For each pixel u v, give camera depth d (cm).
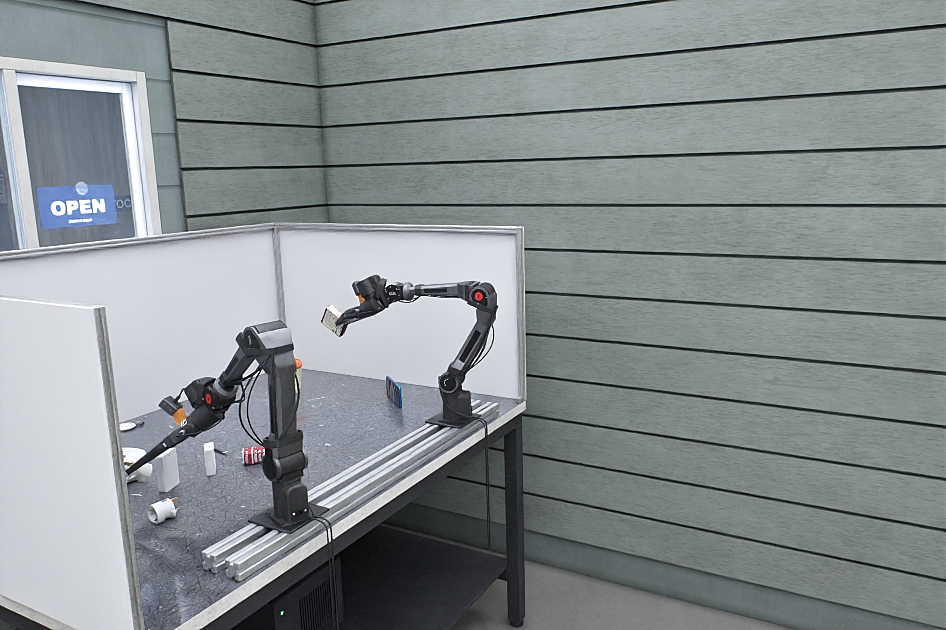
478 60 284.6
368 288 224.9
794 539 258.1
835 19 224.5
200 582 148.5
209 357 276.8
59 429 125.4
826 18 225.6
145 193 256.5
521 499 263.1
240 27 283.5
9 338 128.0
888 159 224.2
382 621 236.7
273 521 163.6
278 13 300.0
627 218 267.0
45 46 221.4
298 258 298.2
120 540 122.6
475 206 297.8
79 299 230.8
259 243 294.6
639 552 288.1
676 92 250.9
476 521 325.7
